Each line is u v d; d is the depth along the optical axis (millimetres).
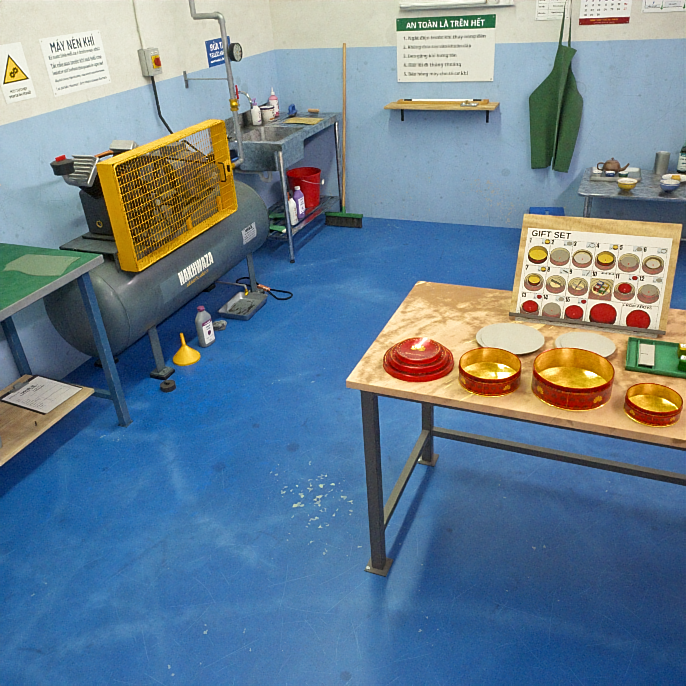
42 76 3138
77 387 3075
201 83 4276
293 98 5187
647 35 4075
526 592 2153
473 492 2570
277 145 4264
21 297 2399
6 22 2923
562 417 1653
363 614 2122
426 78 4709
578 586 2160
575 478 2600
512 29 4349
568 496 2518
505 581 2196
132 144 3209
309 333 3778
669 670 1891
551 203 4807
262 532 2461
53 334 3427
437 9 4466
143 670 2001
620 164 4497
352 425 2996
